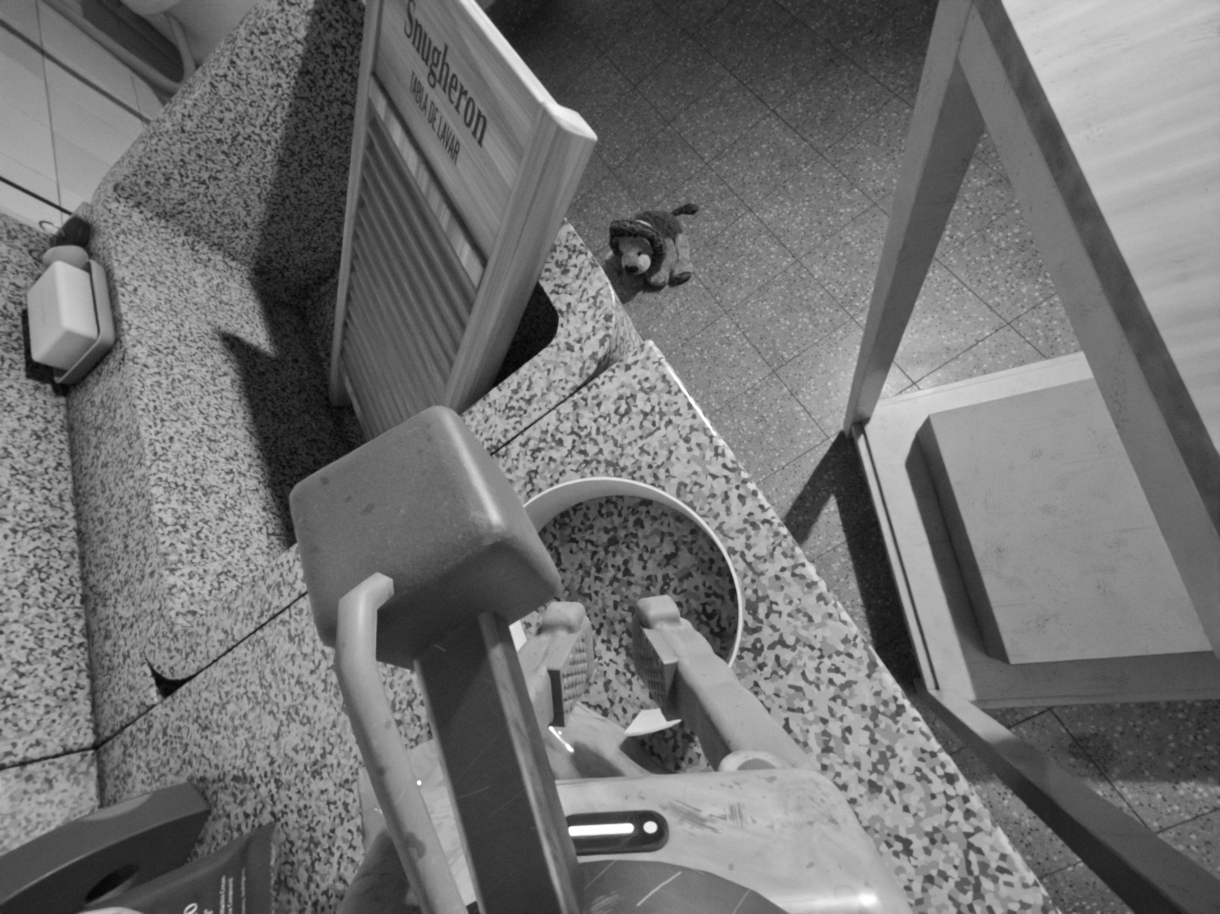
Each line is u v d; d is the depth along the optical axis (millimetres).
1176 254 196
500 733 60
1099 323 224
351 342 643
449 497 56
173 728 389
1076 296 235
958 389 878
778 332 1172
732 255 1256
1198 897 272
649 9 1525
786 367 1148
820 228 1185
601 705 268
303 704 345
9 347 542
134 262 612
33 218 700
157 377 543
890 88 1190
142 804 333
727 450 271
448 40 345
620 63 1525
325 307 844
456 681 62
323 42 608
